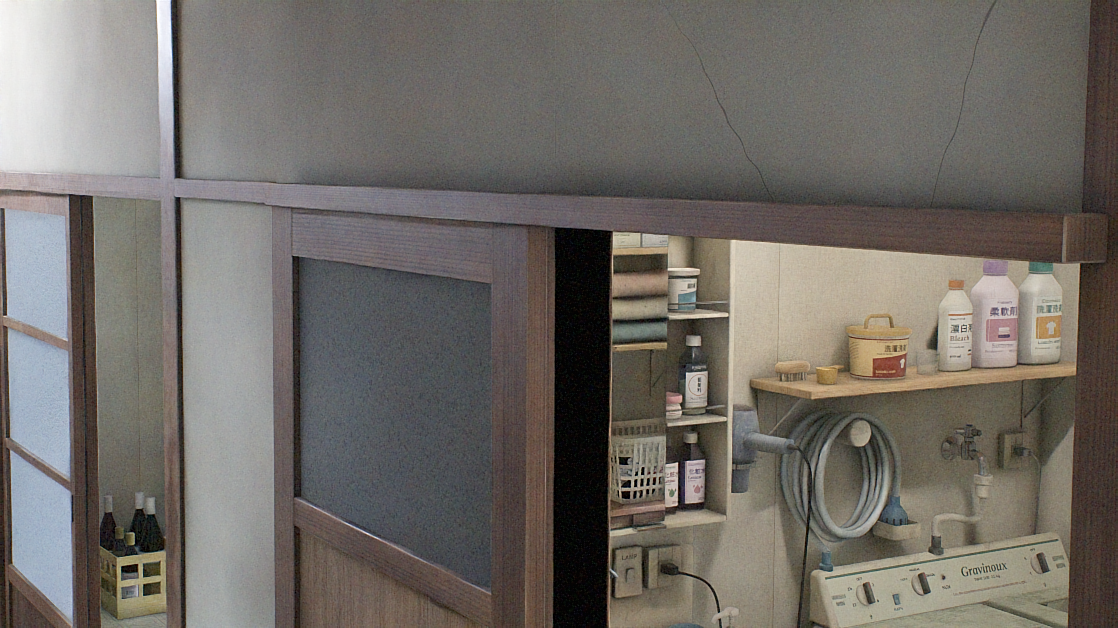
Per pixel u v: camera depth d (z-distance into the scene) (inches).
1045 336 141.92
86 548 170.64
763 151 66.61
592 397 83.54
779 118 65.63
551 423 82.34
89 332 168.89
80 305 168.18
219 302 126.63
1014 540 144.06
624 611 126.23
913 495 142.40
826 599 131.30
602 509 84.45
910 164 59.18
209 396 129.66
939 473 143.87
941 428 143.55
